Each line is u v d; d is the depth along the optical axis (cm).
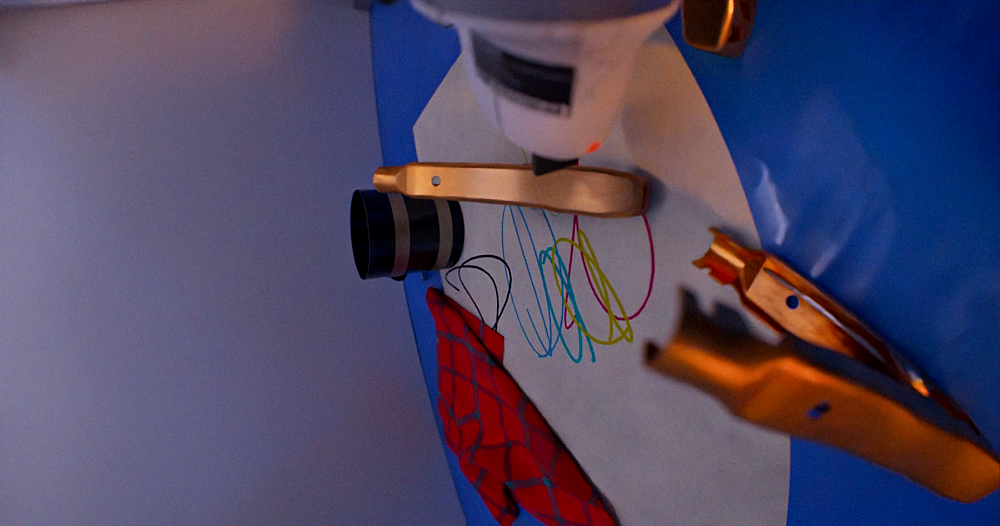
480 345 29.4
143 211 27.5
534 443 24.5
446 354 35.3
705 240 13.6
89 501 13.8
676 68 13.2
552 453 22.2
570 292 21.0
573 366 21.4
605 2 5.0
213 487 25.4
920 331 5.8
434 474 41.6
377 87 50.0
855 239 8.1
